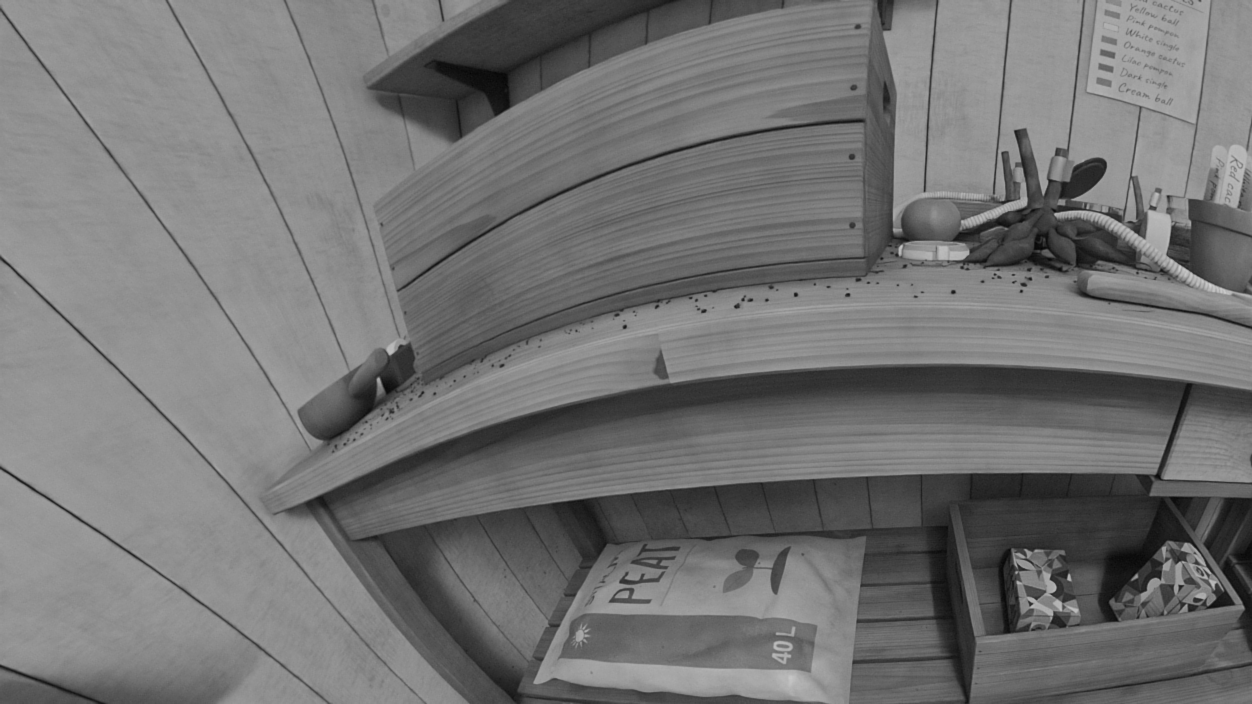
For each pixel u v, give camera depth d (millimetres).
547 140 115
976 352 213
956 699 743
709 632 665
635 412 246
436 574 443
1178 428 318
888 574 939
